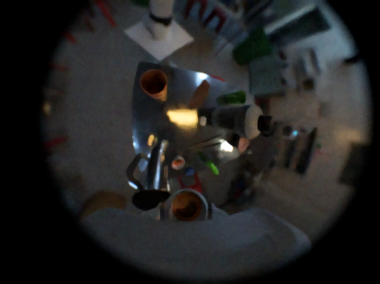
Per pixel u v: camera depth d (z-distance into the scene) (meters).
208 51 1.124
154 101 0.263
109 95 0.537
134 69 0.649
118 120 0.627
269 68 1.256
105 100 0.515
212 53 1.169
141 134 0.247
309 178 0.638
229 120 0.317
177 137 0.326
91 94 0.403
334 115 0.445
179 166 0.305
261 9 0.847
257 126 0.207
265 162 1.271
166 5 0.131
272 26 1.114
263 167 1.285
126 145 0.689
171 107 0.301
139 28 0.217
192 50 0.983
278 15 0.806
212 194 1.600
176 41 0.344
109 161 0.553
